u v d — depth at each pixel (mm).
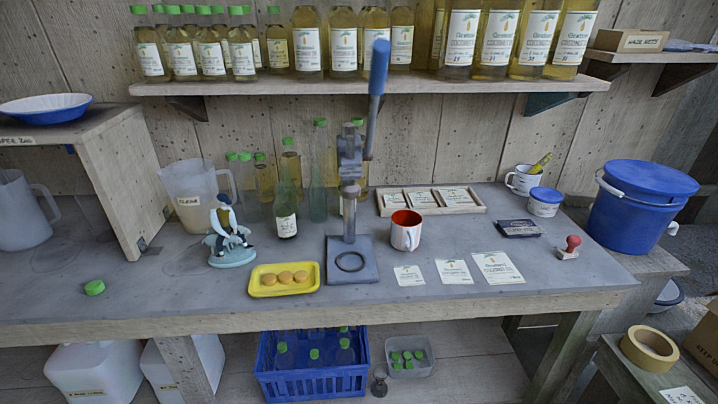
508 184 1258
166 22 920
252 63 825
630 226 933
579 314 920
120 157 817
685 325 1099
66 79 980
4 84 965
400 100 1085
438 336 1469
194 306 745
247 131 1096
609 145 1236
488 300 823
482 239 965
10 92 977
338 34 791
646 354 812
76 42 926
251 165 1160
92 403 1152
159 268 848
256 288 784
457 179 1258
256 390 1258
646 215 901
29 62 941
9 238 947
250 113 1067
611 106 1156
